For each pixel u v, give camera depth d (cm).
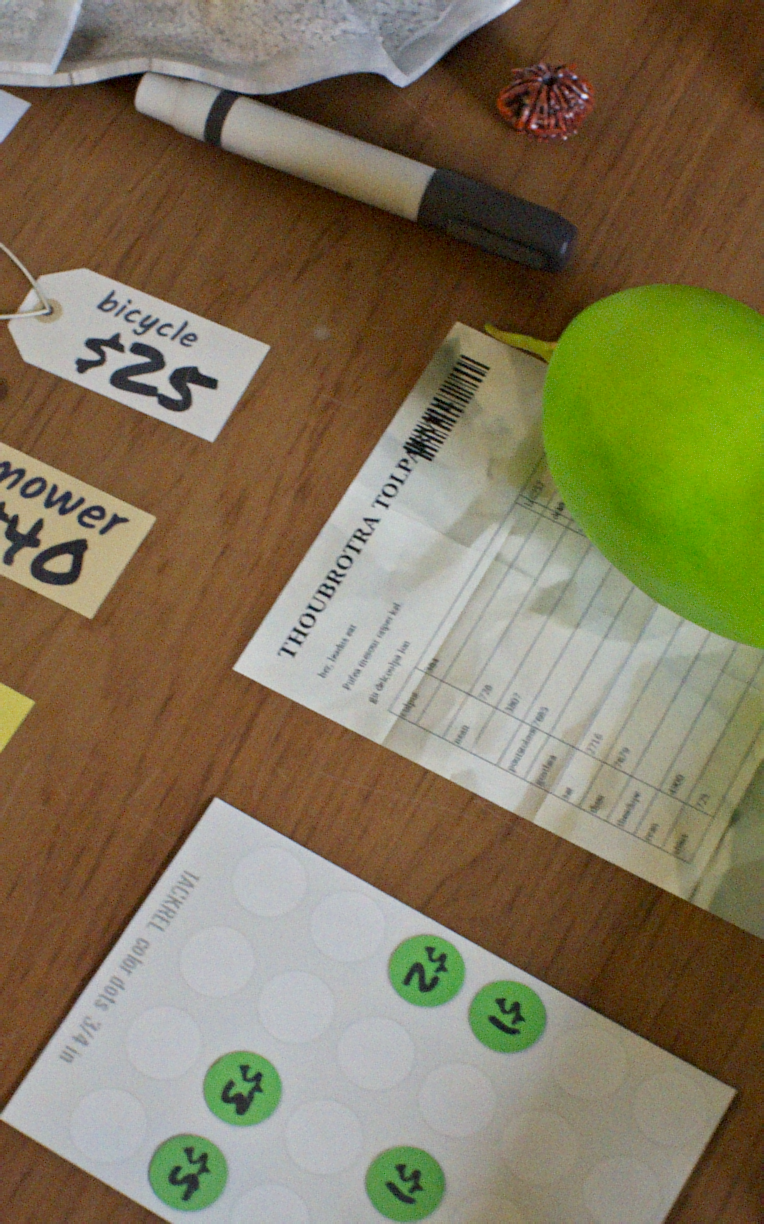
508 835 67.1
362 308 74.3
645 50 79.0
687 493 63.7
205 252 75.0
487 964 65.4
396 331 74.0
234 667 69.0
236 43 76.9
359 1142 63.2
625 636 69.8
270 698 68.7
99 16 78.4
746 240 75.8
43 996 64.7
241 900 66.0
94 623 69.5
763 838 67.2
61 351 73.3
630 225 75.9
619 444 64.7
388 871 66.6
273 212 75.8
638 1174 63.0
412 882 66.4
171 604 69.8
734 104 78.1
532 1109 63.7
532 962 65.6
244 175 76.3
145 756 67.8
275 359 73.5
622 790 67.7
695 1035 64.8
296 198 76.0
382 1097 63.7
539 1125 63.5
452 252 75.3
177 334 73.7
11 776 67.4
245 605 69.9
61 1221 62.2
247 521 71.1
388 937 65.6
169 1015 64.5
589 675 69.2
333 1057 64.2
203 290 74.4
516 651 69.5
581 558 70.8
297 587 70.2
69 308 74.0
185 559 70.5
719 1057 64.6
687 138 77.5
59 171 76.2
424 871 66.6
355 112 77.5
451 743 68.2
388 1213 62.4
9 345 73.4
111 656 69.1
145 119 77.2
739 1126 63.8
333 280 74.7
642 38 79.2
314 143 74.9
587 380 65.5
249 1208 62.4
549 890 66.5
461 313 74.3
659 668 69.4
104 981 64.9
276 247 75.2
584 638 69.7
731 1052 64.6
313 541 70.8
